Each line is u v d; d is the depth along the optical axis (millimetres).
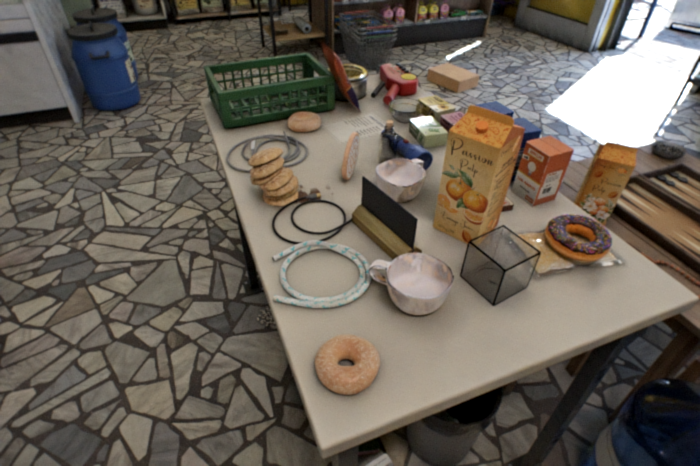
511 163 721
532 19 4338
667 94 3239
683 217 1268
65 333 1541
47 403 1342
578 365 1390
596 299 687
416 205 871
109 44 2697
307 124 1087
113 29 2702
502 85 3333
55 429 1282
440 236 800
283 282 695
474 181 707
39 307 1629
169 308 1634
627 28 4561
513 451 1249
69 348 1495
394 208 723
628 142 2665
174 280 1742
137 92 2972
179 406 1341
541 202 877
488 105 963
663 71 3606
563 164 830
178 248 1888
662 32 4464
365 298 683
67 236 1938
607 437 1086
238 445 1253
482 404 1184
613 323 652
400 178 920
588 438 1280
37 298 1663
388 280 638
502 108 952
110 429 1283
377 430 531
